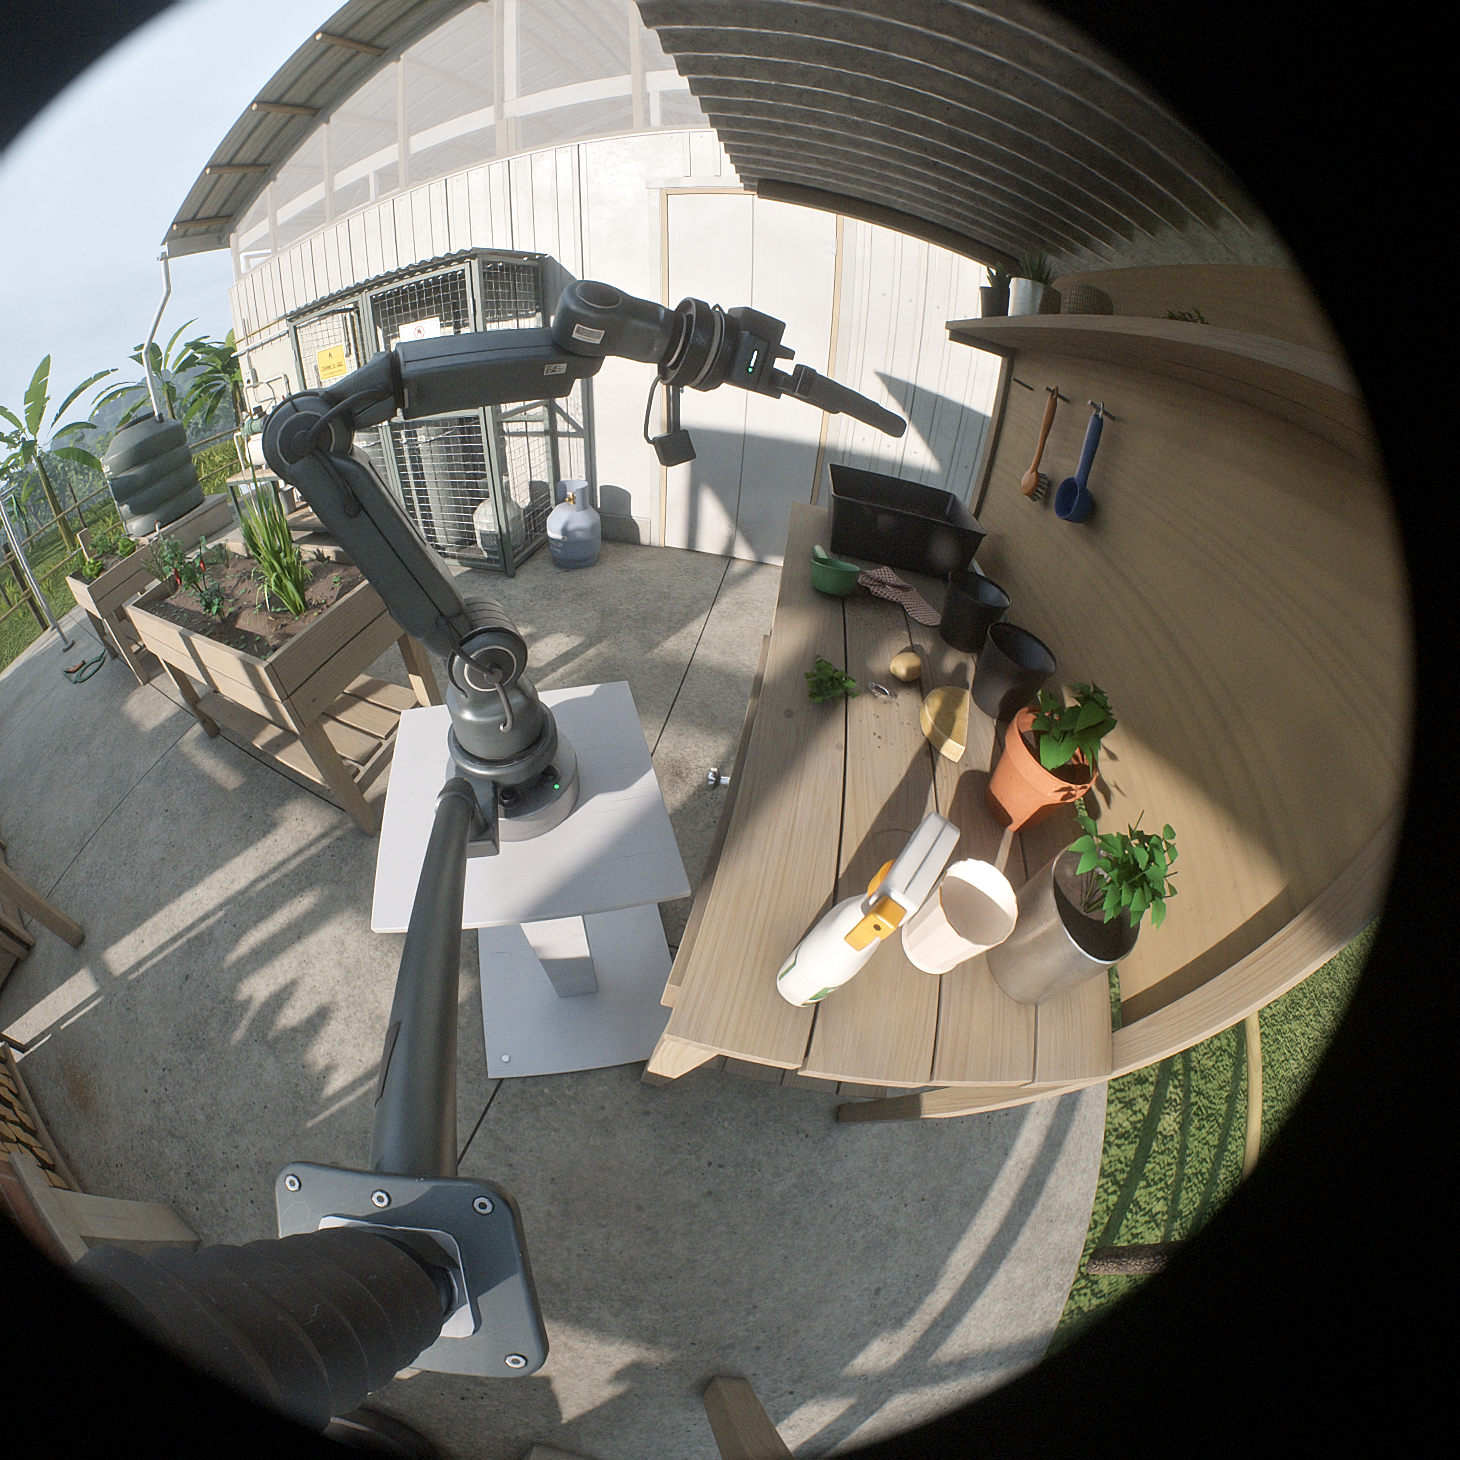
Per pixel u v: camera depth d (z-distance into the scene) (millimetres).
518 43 1005
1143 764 336
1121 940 232
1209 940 154
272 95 930
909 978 339
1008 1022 278
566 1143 767
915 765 533
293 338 2053
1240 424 141
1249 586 173
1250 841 141
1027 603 712
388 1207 57
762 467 2403
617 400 2436
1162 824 279
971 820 461
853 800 502
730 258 1728
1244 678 183
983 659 580
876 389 1890
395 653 2185
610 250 1867
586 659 2104
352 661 1200
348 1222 51
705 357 272
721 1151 735
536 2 884
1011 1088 327
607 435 2594
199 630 1129
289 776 1607
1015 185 273
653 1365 272
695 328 254
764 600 2452
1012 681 526
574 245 1892
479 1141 757
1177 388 232
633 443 2575
